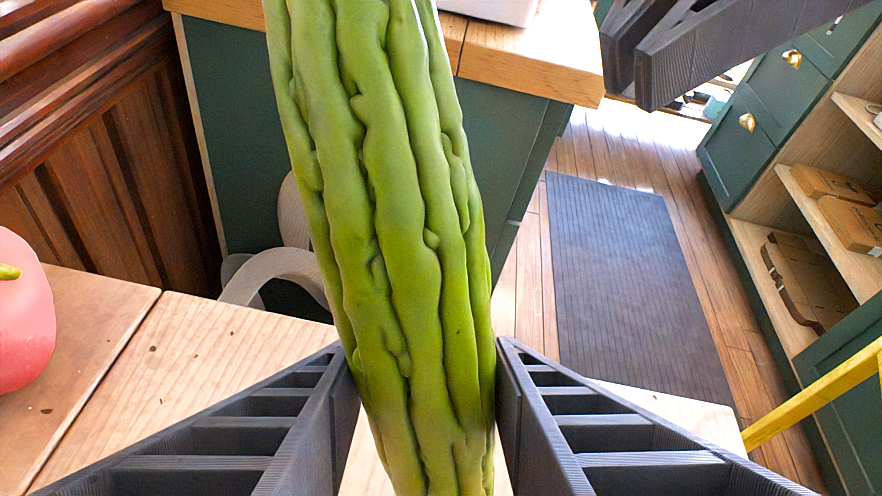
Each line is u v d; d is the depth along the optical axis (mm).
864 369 633
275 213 519
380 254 90
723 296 1576
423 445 111
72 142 340
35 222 326
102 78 347
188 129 493
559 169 1921
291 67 84
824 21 113
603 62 115
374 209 87
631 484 69
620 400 90
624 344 1348
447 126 89
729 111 1830
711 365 1354
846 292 1492
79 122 337
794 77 1501
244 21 369
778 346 1416
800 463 1189
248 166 477
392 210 84
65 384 211
